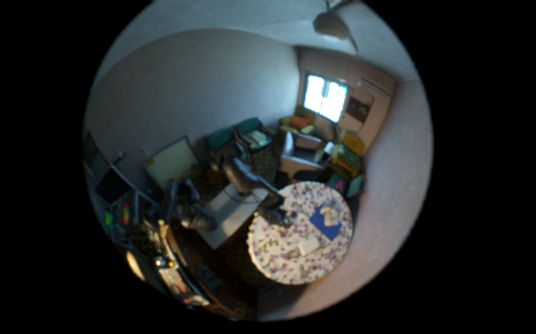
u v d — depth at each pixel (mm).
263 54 1322
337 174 1317
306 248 436
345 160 1327
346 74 1133
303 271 245
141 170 811
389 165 383
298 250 441
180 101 991
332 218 604
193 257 313
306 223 641
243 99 1697
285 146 1488
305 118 2339
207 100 1280
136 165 711
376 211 280
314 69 1709
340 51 785
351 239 335
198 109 1257
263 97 1964
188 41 526
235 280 306
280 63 1661
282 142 2543
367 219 339
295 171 1377
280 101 2374
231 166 459
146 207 870
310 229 584
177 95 912
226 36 772
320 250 379
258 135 2086
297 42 1174
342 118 1869
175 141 1176
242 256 755
